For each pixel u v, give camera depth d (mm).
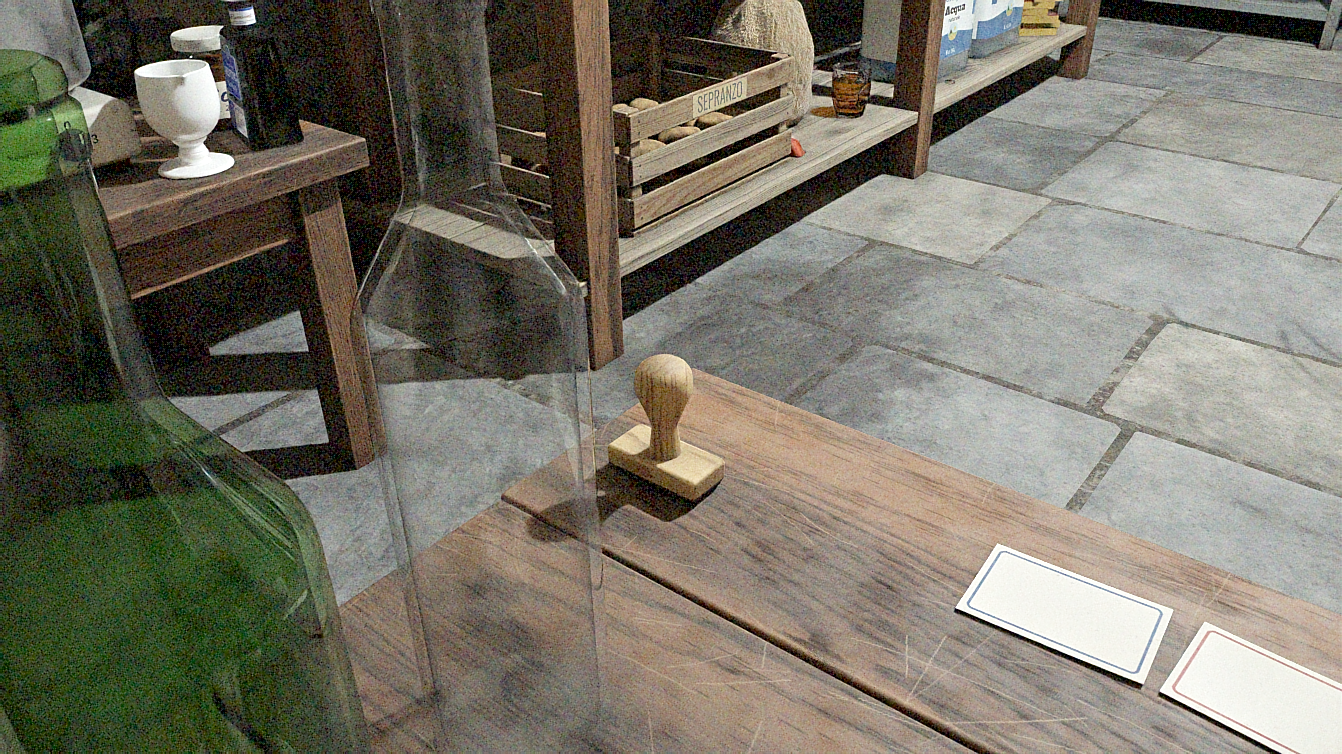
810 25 2924
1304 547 1207
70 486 1342
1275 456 1366
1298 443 1391
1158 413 1460
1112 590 490
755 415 630
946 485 566
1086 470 1346
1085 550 518
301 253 1220
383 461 1384
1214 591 491
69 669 1068
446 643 467
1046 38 2803
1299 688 436
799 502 555
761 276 1869
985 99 2839
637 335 1682
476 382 1559
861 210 2140
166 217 1025
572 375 1574
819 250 1966
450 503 1303
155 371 1601
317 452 1404
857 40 2802
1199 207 2135
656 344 1655
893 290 1814
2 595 1164
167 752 416
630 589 497
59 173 1030
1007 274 1867
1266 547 1209
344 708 435
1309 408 1467
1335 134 2546
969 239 2003
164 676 1057
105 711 1017
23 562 1213
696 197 1740
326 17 1639
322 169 1151
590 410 1487
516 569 510
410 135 1941
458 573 508
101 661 1077
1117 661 451
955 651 460
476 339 1677
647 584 499
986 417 1458
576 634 471
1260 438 1403
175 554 1223
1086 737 418
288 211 1184
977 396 1506
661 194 1660
